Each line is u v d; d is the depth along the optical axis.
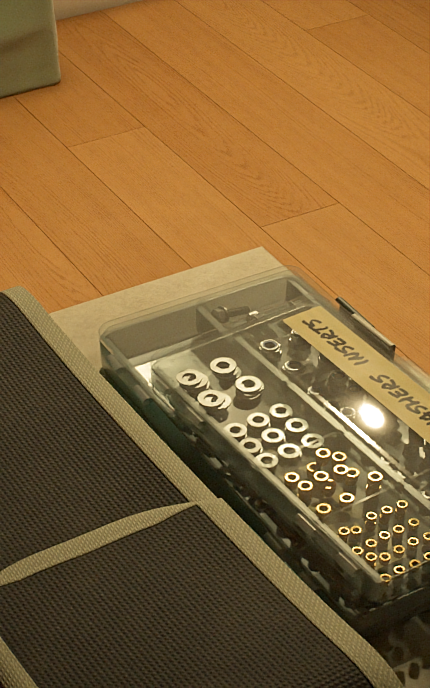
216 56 2.687
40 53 2.526
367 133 2.488
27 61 2.524
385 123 2.514
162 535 0.566
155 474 0.595
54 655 0.517
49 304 2.108
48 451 0.607
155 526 0.569
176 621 0.530
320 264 2.195
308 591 0.541
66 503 0.585
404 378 0.657
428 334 2.071
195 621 0.530
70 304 2.109
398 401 0.645
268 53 2.700
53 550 0.559
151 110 2.533
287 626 0.527
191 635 0.524
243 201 2.321
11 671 0.511
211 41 2.732
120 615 0.533
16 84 2.547
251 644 0.520
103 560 0.555
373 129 2.498
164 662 0.514
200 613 0.533
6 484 0.592
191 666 0.512
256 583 0.545
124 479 0.595
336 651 0.515
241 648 0.519
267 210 2.303
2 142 2.444
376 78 2.635
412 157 2.431
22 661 0.515
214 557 0.556
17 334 0.655
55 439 0.612
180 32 2.757
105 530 0.568
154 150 2.433
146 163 2.402
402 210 2.310
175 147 2.442
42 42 2.509
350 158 2.425
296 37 2.750
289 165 2.405
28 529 0.574
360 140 2.470
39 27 2.476
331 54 2.701
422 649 0.612
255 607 0.535
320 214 2.297
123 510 0.582
